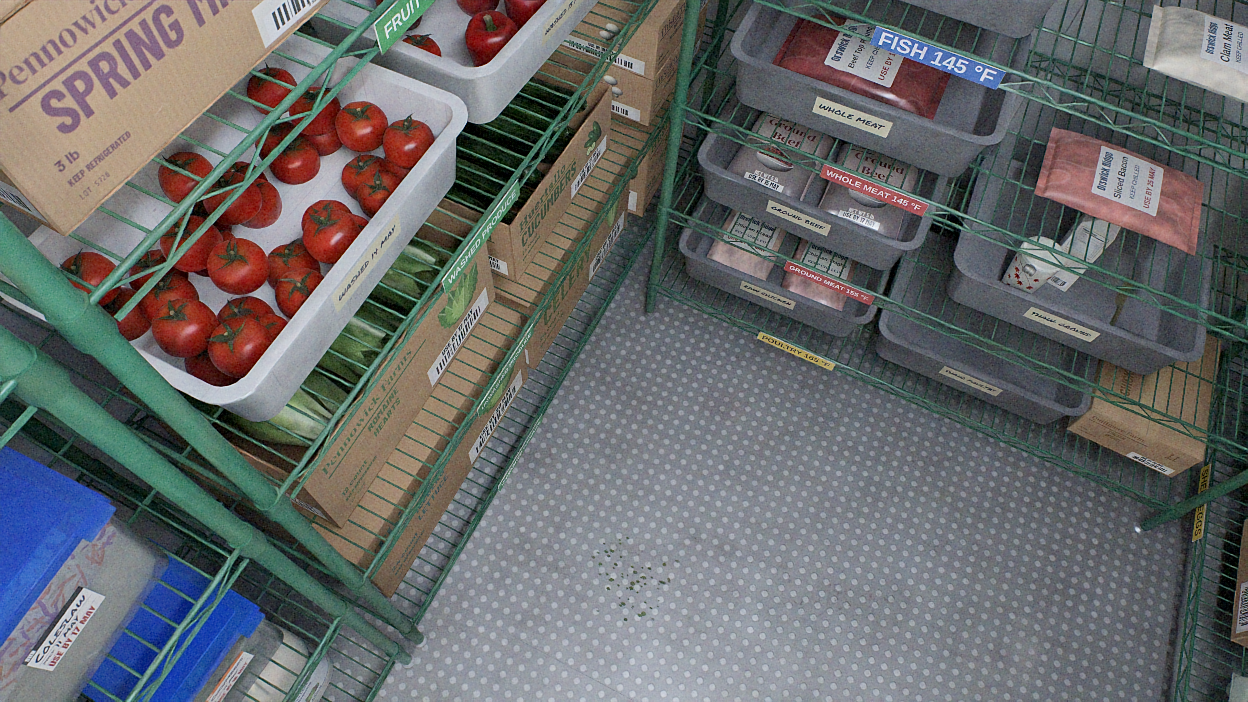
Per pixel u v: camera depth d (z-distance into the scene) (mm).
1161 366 1536
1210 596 1838
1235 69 1103
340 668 1687
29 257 478
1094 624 1797
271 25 647
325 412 1189
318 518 1396
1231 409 2090
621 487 1915
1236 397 2106
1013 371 1922
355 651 1706
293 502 1273
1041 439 2024
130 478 1433
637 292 2194
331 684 1520
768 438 1995
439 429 1490
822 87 1356
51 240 904
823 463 1967
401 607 1756
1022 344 1962
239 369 858
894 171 1715
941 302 2014
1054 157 1441
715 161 1764
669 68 1687
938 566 1851
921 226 1600
